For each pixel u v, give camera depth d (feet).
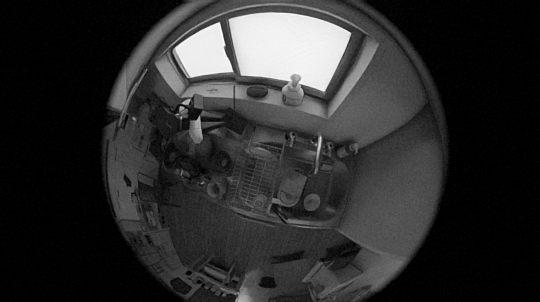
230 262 3.387
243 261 3.491
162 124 0.507
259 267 3.405
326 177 2.496
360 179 1.629
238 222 4.109
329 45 0.610
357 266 1.630
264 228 4.080
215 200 1.776
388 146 1.017
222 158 1.920
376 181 1.169
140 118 1.292
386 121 0.852
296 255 3.677
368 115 0.979
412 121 0.380
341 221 1.705
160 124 0.490
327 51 0.702
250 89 1.350
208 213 4.124
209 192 1.595
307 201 2.329
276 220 1.731
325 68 0.948
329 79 1.086
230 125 1.335
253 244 3.843
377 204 0.959
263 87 1.361
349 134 1.562
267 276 3.160
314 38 0.592
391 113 0.682
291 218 1.744
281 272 2.815
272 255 3.687
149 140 1.816
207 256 3.315
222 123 1.166
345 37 0.391
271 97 1.463
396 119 0.680
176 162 1.884
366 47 0.288
